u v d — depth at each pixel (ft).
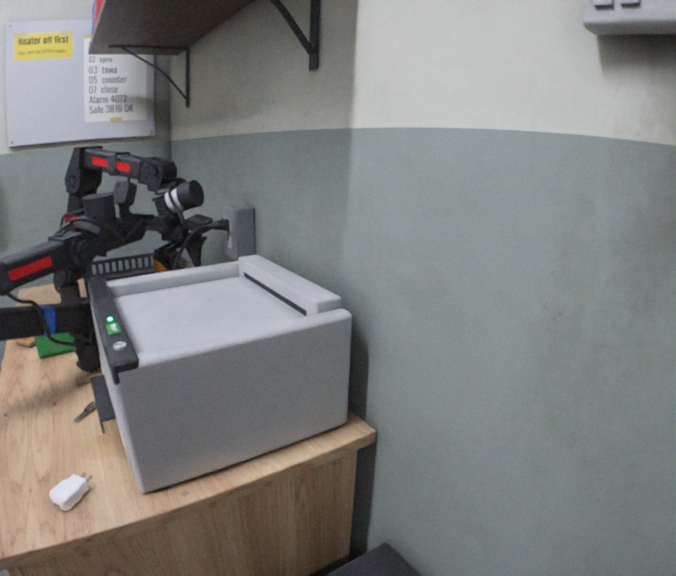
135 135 4.562
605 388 1.180
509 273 1.432
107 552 1.563
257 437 1.951
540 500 1.430
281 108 2.537
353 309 2.262
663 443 1.024
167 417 1.657
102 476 1.785
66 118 4.061
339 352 2.082
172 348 1.647
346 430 2.243
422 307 1.828
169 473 1.733
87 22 3.826
